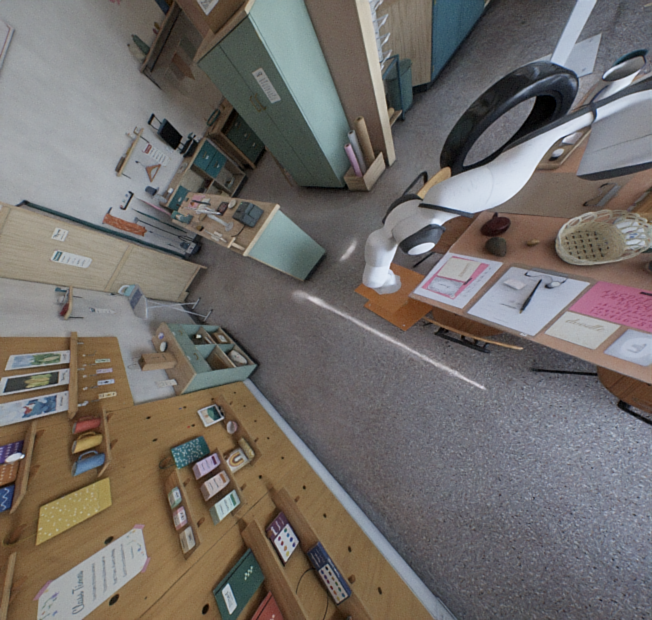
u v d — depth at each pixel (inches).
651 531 33.62
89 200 111.51
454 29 67.92
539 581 38.20
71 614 25.28
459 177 14.69
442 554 45.93
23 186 95.30
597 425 39.06
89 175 106.14
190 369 65.58
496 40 69.64
